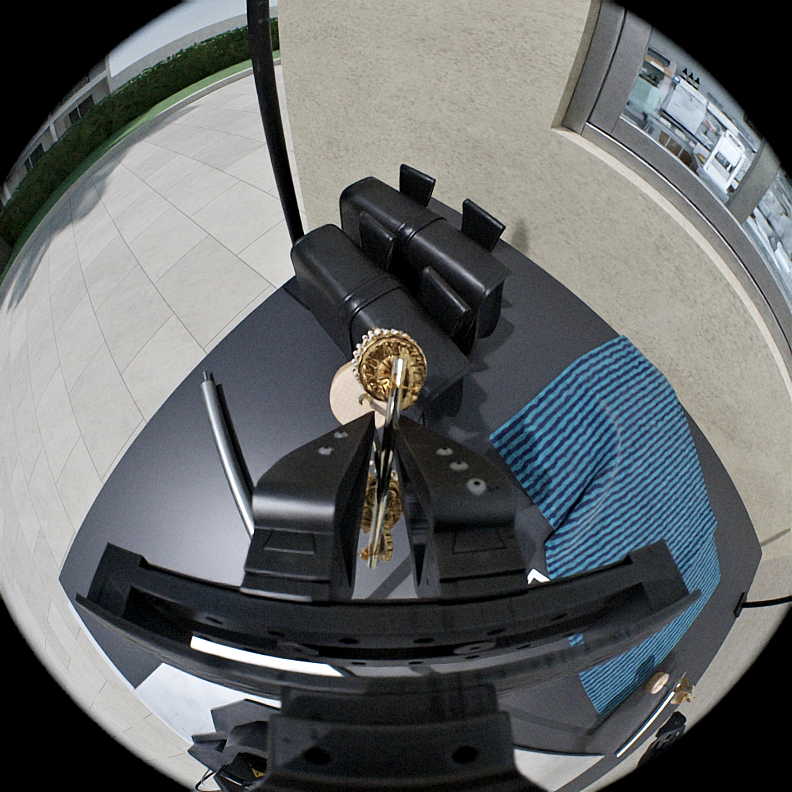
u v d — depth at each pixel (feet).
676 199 0.938
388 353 0.437
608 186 1.096
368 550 0.400
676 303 1.243
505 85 0.972
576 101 0.913
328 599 0.183
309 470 0.262
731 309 0.934
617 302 1.584
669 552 0.188
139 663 0.809
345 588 0.275
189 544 1.112
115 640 0.825
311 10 0.807
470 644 0.189
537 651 1.029
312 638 0.170
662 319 1.391
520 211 1.616
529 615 0.171
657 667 0.896
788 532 0.794
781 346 0.760
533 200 1.493
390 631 0.167
